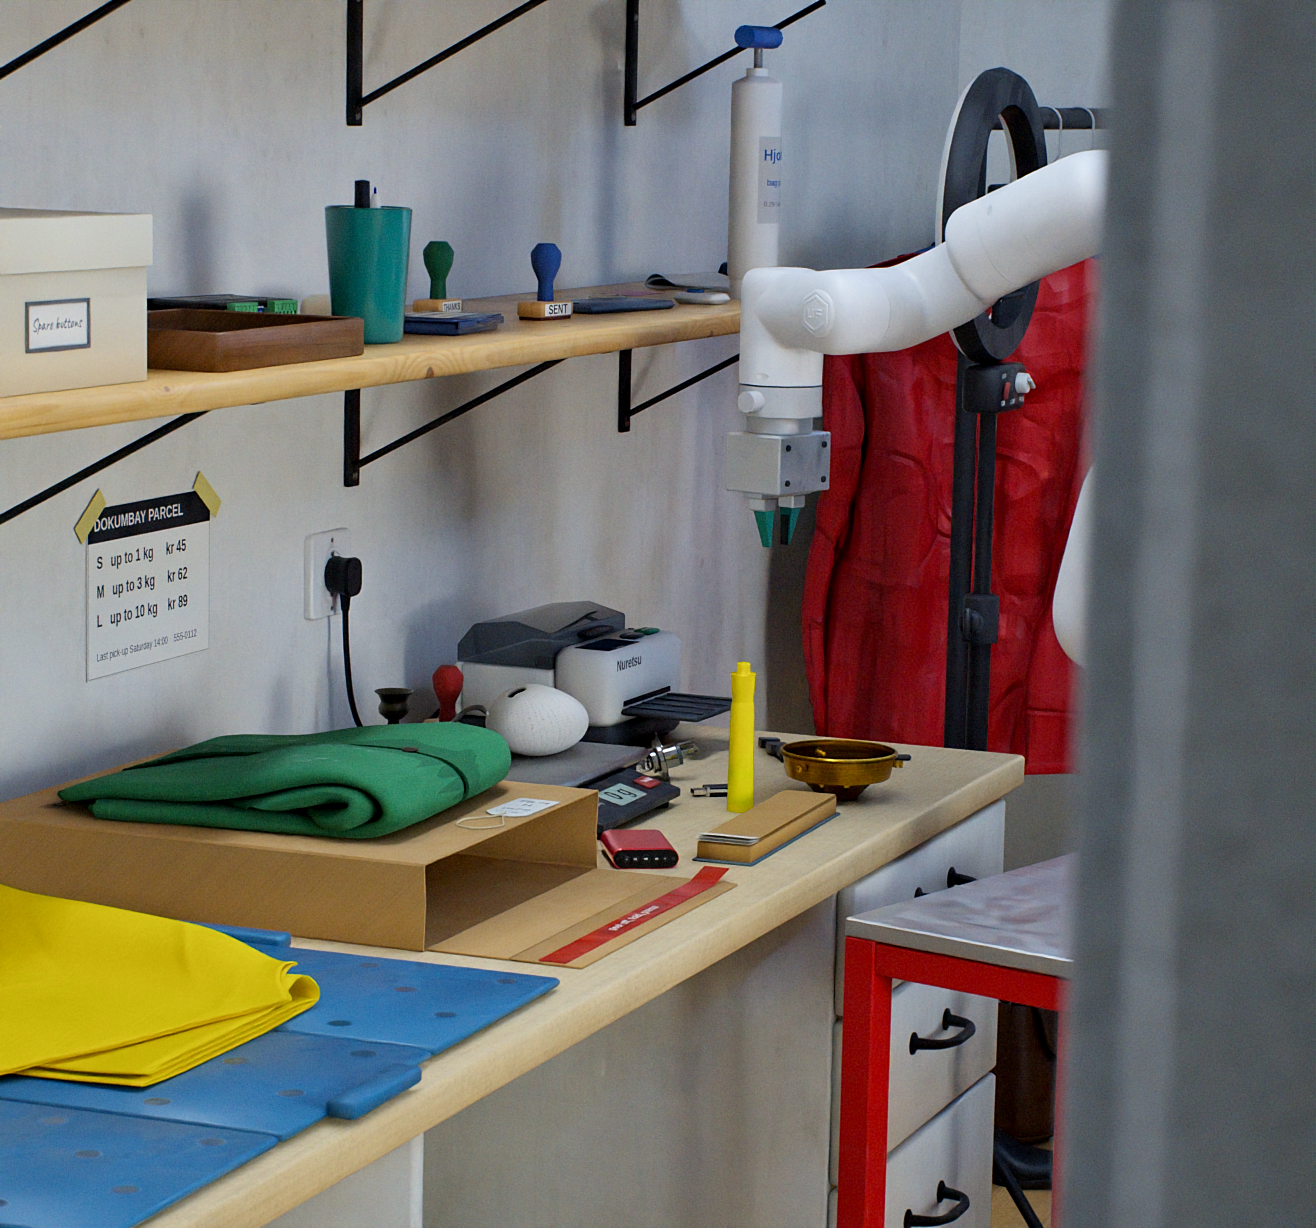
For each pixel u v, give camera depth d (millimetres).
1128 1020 295
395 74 3545
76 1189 2102
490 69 3744
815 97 4651
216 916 2796
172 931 2539
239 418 3307
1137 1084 294
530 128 3847
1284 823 284
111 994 2475
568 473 4011
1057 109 4533
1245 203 279
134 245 2578
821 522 4520
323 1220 2455
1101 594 302
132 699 3168
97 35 3033
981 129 3764
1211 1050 289
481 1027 2493
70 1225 2037
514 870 3018
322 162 3418
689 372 4322
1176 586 286
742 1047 3240
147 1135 2211
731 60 4369
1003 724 4504
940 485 4479
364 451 3545
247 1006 2451
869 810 3310
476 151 3728
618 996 2658
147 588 3173
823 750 3412
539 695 3302
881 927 3040
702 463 4385
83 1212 2060
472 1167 3360
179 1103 2281
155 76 3124
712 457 4414
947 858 3428
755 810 3197
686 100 4246
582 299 3611
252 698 3371
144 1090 2309
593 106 3997
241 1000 2462
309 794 2799
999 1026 4878
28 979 2506
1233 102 278
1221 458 282
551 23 3876
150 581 3177
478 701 3584
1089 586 302
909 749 3624
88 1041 2366
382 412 3574
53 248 2486
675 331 3465
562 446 3990
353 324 2897
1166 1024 290
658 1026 3269
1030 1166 4698
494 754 2971
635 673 3575
